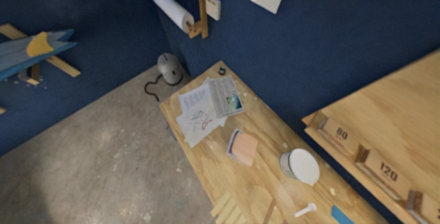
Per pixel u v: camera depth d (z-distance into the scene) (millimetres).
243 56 641
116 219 1145
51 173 1331
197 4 741
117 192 1244
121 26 1424
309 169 445
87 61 1411
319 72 381
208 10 635
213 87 747
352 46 292
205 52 1011
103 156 1408
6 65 813
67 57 1274
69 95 1501
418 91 233
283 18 386
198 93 729
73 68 1343
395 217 422
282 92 549
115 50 1536
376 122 310
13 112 1256
